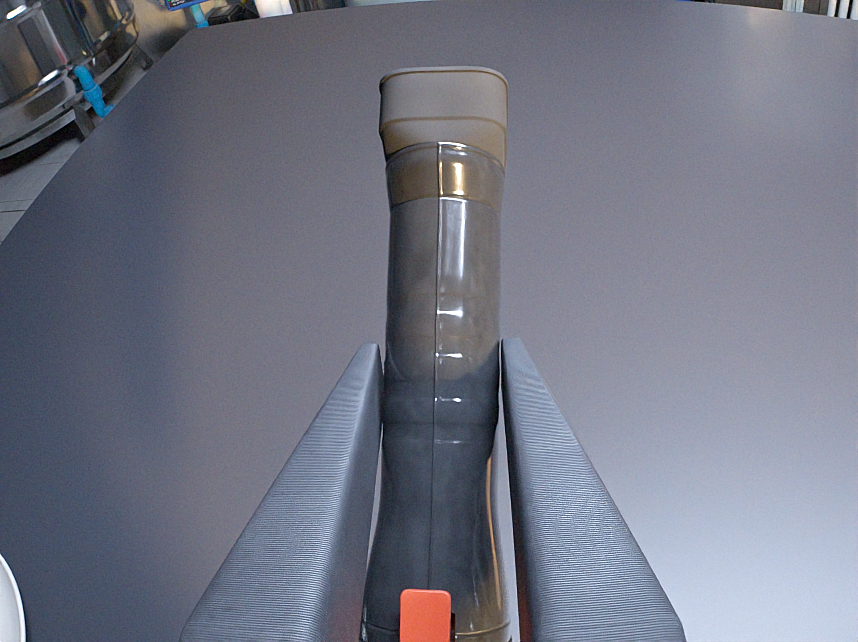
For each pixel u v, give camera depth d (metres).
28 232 0.662
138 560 0.386
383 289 0.503
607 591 0.077
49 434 0.466
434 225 0.131
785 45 0.658
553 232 0.512
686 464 0.370
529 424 0.111
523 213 0.532
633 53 0.677
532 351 0.443
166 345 0.505
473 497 0.124
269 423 0.440
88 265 0.595
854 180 0.498
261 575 0.084
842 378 0.383
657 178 0.535
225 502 0.406
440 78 0.132
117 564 0.386
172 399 0.468
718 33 0.689
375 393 0.131
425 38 0.769
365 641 0.121
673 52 0.669
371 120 0.662
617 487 0.370
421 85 0.132
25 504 0.426
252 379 0.468
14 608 0.356
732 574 0.322
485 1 0.820
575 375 0.424
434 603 0.110
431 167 0.130
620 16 0.741
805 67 0.623
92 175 0.709
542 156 0.577
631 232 0.499
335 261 0.532
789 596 0.305
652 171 0.541
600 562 0.082
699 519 0.347
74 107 2.004
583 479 0.097
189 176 0.658
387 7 0.856
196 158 0.679
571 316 0.456
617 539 0.085
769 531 0.332
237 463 0.424
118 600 0.369
